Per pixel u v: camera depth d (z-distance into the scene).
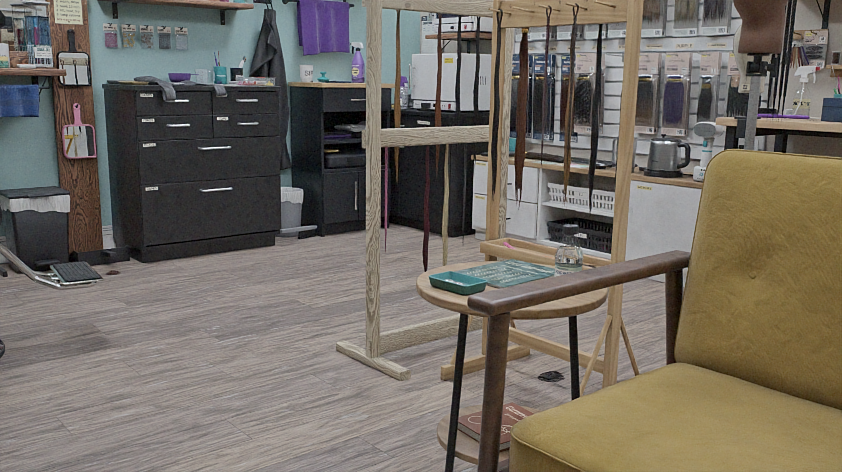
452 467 1.647
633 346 2.884
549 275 1.720
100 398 2.344
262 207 4.335
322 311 3.246
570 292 1.332
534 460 1.209
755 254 1.414
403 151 4.964
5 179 3.912
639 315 3.266
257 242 4.419
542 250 2.476
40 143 3.987
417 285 1.651
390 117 5.023
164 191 3.966
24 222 3.717
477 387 2.476
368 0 2.409
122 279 3.694
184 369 2.585
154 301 3.347
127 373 2.542
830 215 1.316
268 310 3.247
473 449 1.658
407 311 3.267
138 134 3.835
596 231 4.077
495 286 1.636
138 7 4.184
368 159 2.506
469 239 4.747
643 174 3.842
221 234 4.205
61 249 3.850
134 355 2.705
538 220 4.344
